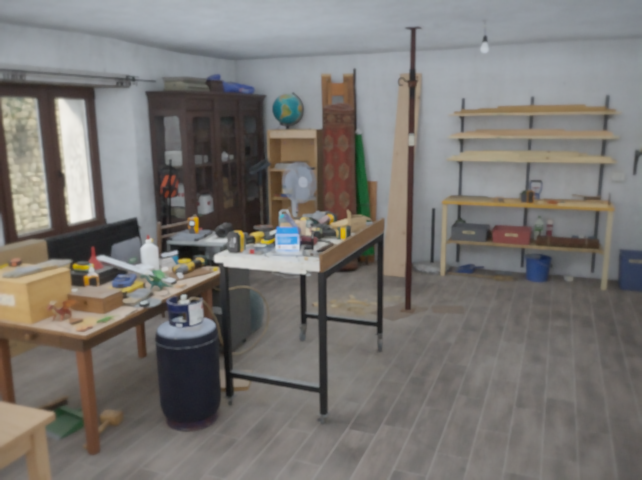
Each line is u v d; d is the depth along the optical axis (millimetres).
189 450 3161
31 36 4596
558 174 6267
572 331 4808
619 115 5942
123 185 5841
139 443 3235
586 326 4913
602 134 5865
